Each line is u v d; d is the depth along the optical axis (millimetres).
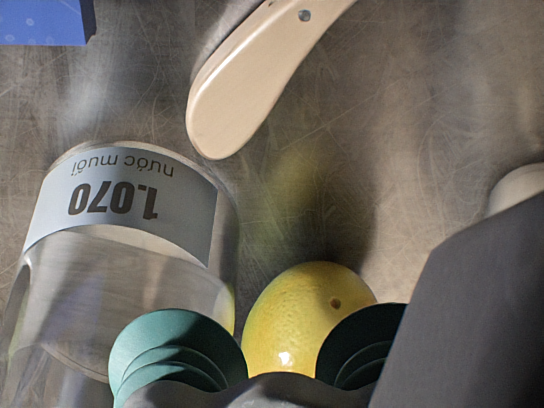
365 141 415
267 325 440
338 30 376
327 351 192
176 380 184
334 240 463
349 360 185
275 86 382
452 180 422
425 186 427
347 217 451
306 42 364
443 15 362
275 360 435
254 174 441
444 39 370
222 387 191
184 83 410
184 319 193
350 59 385
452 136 404
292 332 429
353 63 386
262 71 378
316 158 427
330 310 427
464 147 407
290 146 425
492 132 398
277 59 373
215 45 393
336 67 390
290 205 452
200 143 412
